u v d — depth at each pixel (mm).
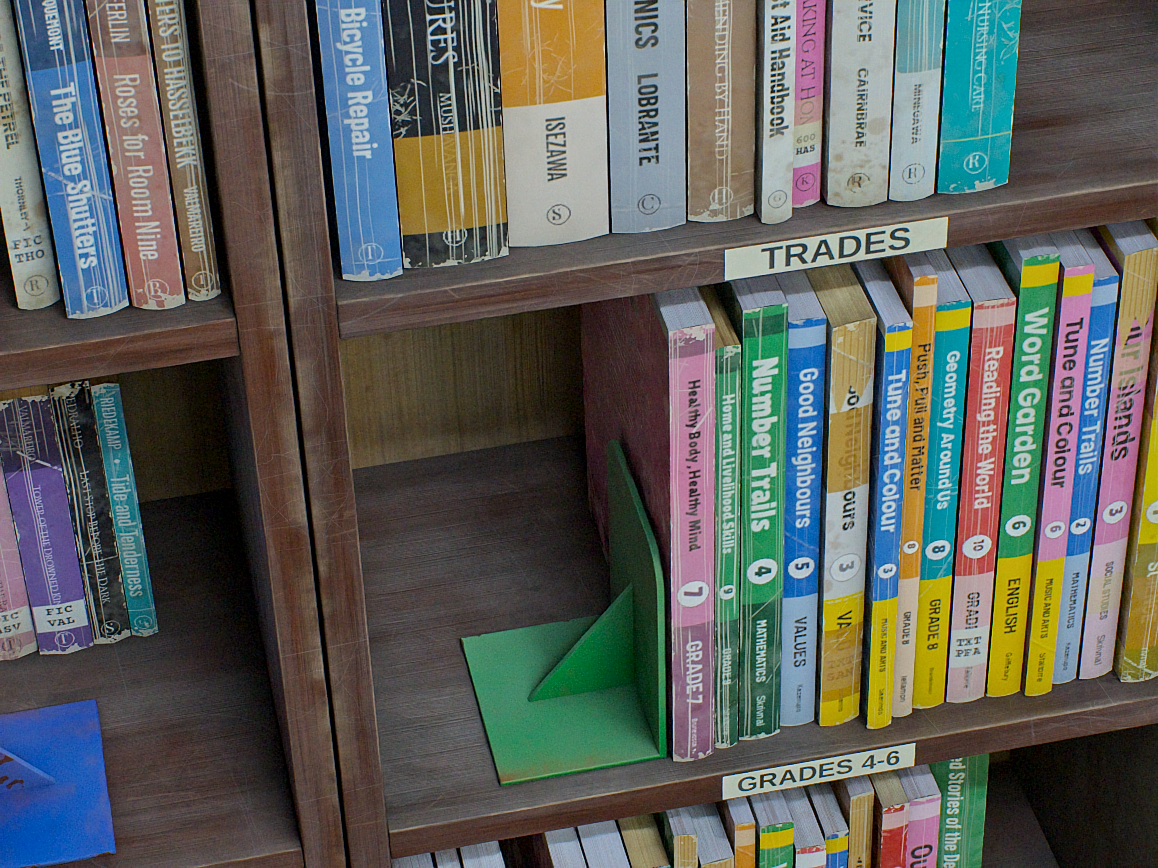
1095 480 1414
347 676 1355
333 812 1408
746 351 1317
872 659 1443
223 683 1513
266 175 1179
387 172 1208
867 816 1525
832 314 1326
